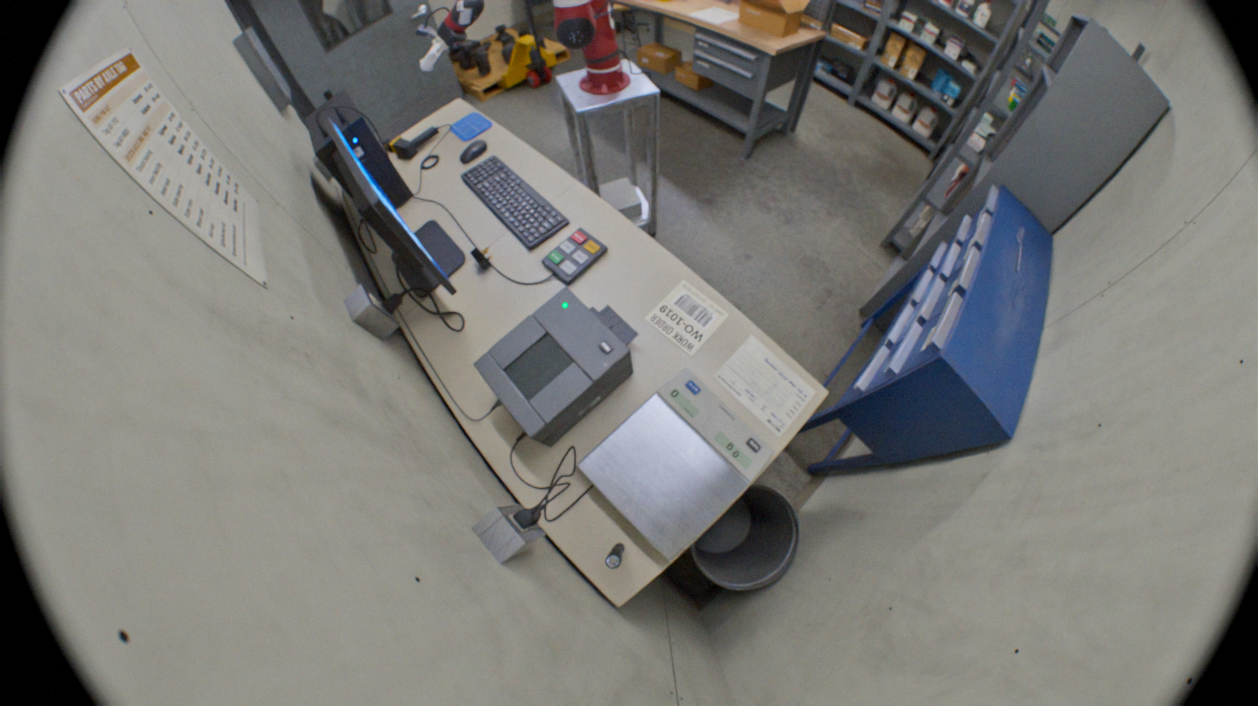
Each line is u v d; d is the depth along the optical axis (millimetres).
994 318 612
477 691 204
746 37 1563
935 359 605
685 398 735
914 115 2545
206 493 120
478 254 881
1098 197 500
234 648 65
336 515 247
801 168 2333
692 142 2435
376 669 147
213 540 104
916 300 1032
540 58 2525
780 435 748
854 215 2166
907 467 891
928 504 664
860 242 2079
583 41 917
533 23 2208
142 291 118
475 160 1110
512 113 2678
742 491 707
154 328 126
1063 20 761
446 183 1074
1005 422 521
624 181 1958
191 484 110
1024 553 304
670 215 2166
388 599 223
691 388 747
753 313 1904
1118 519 160
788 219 2147
